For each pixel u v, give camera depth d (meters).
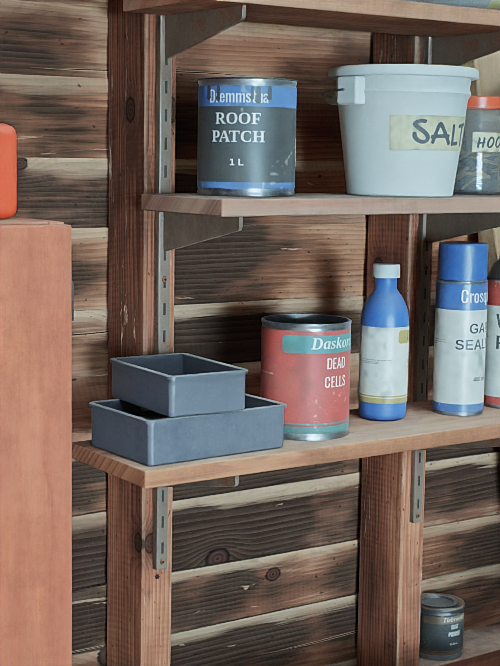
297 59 1.794
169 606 1.666
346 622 1.957
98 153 1.647
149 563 1.642
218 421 1.474
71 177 1.627
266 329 1.586
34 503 1.295
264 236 1.794
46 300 1.278
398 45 1.808
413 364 1.841
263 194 1.504
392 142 1.577
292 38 1.783
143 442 1.434
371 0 1.505
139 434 1.439
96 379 1.677
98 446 1.511
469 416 1.737
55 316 1.285
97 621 1.722
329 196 1.560
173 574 1.775
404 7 1.532
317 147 1.831
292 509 1.877
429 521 2.031
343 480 1.920
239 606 1.847
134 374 1.498
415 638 1.902
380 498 1.896
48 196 1.614
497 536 2.112
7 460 1.274
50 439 1.297
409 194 1.591
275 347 1.574
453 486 2.046
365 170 1.602
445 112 1.580
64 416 1.303
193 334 1.752
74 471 1.676
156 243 1.589
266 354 1.589
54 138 1.611
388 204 1.553
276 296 1.823
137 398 1.495
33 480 1.292
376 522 1.907
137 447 1.444
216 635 1.827
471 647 2.015
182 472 1.437
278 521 1.867
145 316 1.600
